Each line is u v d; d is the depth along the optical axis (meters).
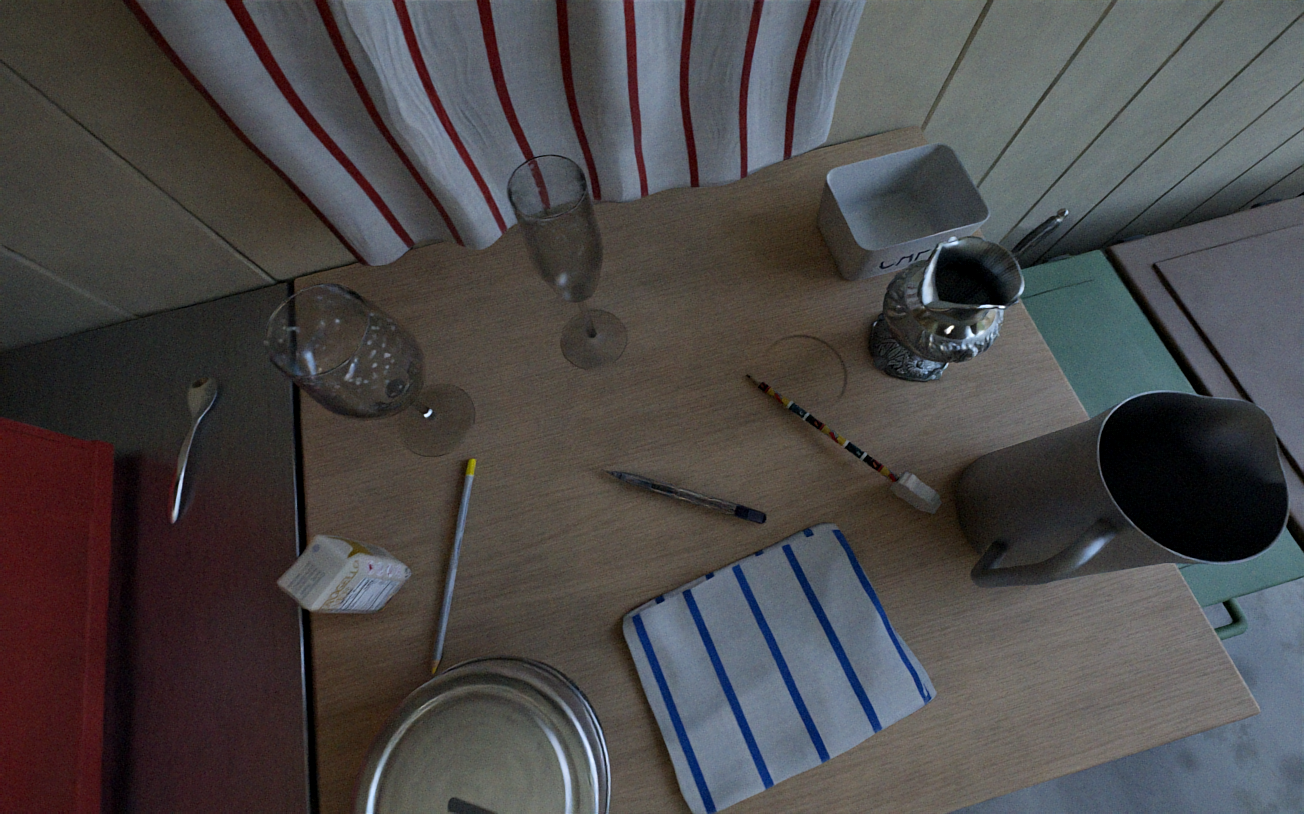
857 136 0.625
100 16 0.343
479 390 0.533
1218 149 0.878
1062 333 0.827
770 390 0.512
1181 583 0.448
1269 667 1.203
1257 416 0.330
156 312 0.589
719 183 0.485
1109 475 0.435
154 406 0.542
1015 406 0.505
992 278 0.431
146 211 0.475
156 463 0.521
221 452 0.522
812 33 0.381
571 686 0.389
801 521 0.478
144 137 0.417
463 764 0.346
